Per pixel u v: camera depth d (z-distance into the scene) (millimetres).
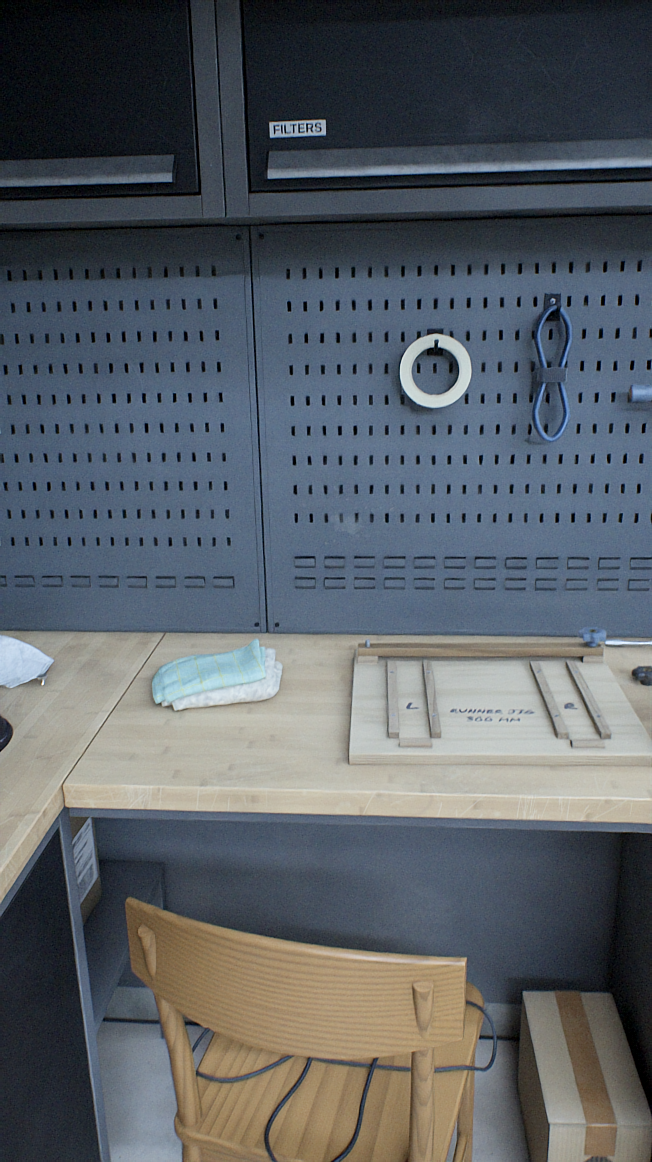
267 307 1515
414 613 1654
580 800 1147
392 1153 1243
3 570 1695
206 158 1272
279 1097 1331
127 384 1572
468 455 1561
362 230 1467
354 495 1598
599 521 1577
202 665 1448
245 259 1495
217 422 1579
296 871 1914
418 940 1941
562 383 1462
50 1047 1206
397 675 1460
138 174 1260
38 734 1334
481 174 1251
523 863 1864
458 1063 1382
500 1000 1970
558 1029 1720
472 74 1216
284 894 1934
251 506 1619
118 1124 1827
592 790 1159
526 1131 1769
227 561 1654
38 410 1599
